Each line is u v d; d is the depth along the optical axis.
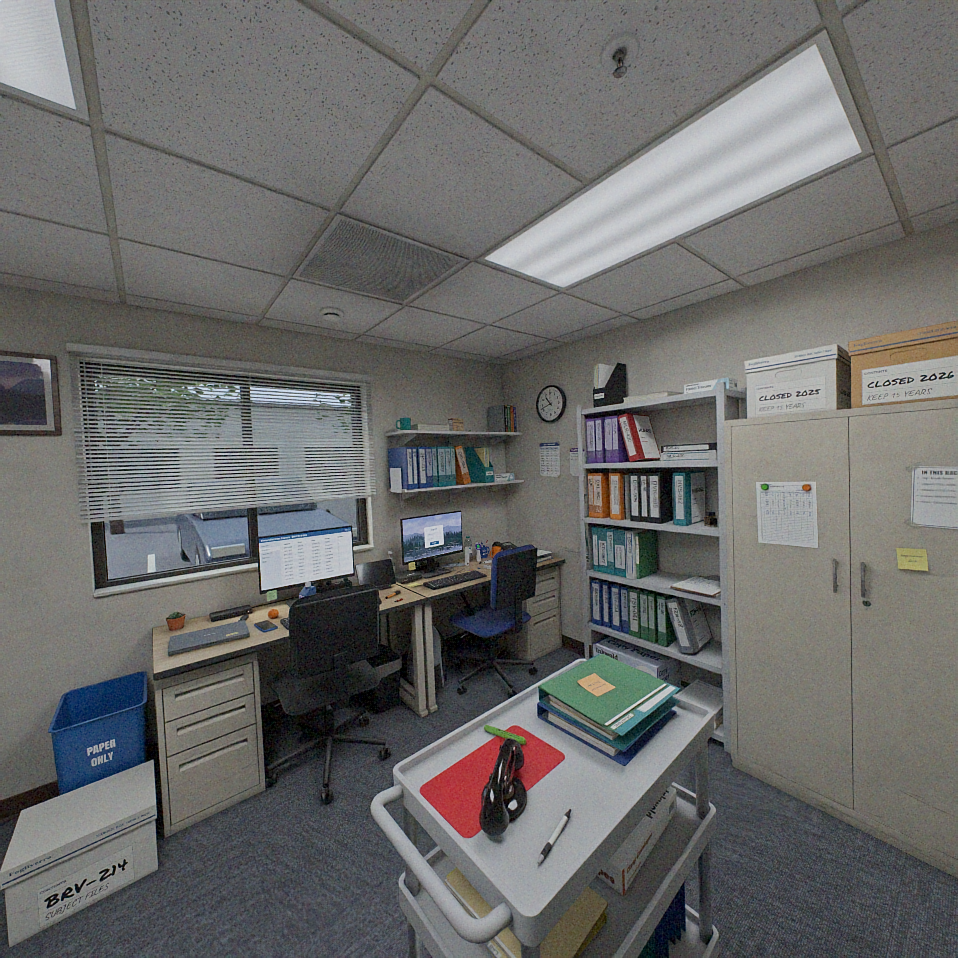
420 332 2.764
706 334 2.403
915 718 1.515
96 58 0.873
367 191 1.328
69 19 0.797
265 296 2.096
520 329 2.787
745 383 2.260
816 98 1.047
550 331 2.857
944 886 1.431
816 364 1.698
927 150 1.244
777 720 1.857
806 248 1.822
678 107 1.055
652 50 0.903
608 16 0.830
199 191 1.296
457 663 3.069
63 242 1.545
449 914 0.648
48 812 1.579
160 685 1.734
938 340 1.432
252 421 2.475
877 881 1.456
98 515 2.044
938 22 0.868
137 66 0.893
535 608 3.177
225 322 2.411
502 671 2.801
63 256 1.642
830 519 1.676
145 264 1.731
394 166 1.222
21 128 1.039
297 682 2.082
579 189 1.371
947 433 1.419
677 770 0.962
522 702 1.236
